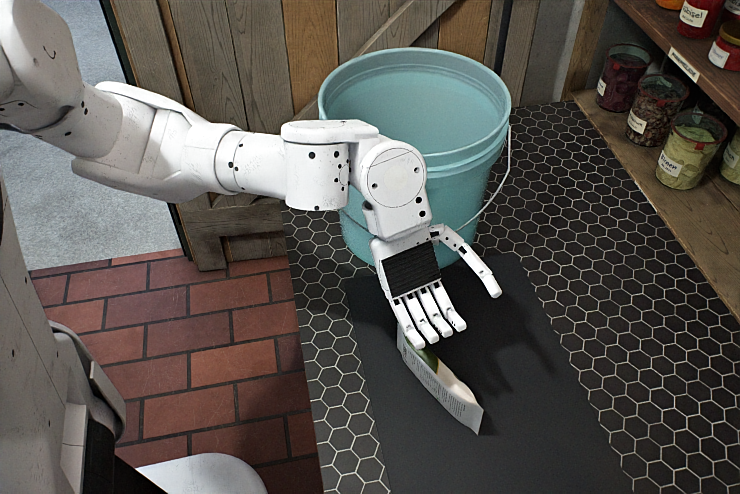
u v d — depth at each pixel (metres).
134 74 1.542
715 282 1.268
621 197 1.256
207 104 1.630
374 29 1.540
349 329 1.042
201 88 1.594
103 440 0.732
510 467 0.877
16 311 0.494
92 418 0.731
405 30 1.524
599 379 0.975
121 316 1.938
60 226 2.206
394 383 0.968
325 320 1.055
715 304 1.073
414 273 0.821
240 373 1.798
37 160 2.454
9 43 0.519
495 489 0.856
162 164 0.799
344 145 0.723
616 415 0.934
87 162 0.777
